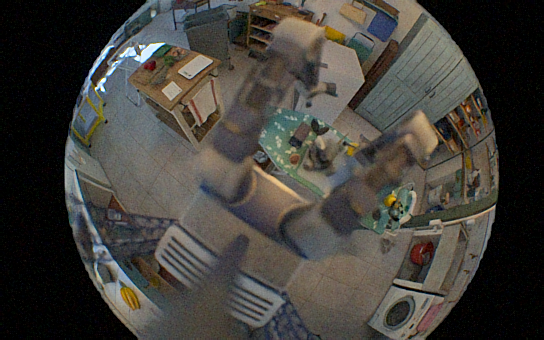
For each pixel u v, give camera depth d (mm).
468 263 785
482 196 987
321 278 1629
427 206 2004
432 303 829
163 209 1559
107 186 1344
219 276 128
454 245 1010
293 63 321
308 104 736
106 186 1323
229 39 2215
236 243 346
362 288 1643
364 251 1762
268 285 564
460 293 508
